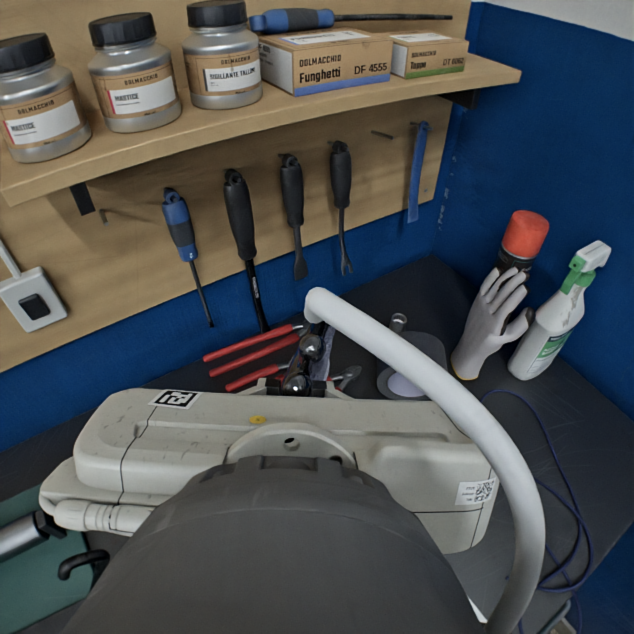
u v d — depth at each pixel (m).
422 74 0.464
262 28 0.412
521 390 0.683
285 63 0.390
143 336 0.660
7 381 0.557
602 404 0.661
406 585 0.069
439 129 0.706
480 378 0.700
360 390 0.683
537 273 0.740
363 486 0.102
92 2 0.329
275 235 0.661
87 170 0.317
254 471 0.100
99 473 0.150
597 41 0.472
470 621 0.070
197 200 0.541
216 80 0.356
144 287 0.582
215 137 0.364
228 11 0.322
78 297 0.529
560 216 0.649
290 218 0.597
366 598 0.061
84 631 0.057
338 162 0.579
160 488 0.152
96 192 0.456
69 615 0.428
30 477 0.565
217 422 0.186
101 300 0.554
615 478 0.571
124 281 0.556
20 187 0.293
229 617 0.054
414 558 0.080
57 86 0.286
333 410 0.205
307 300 0.093
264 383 0.257
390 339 0.083
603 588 0.880
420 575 0.074
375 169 0.687
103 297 0.553
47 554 0.482
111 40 0.292
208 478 0.106
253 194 0.586
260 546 0.071
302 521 0.079
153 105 0.335
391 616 0.058
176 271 0.597
